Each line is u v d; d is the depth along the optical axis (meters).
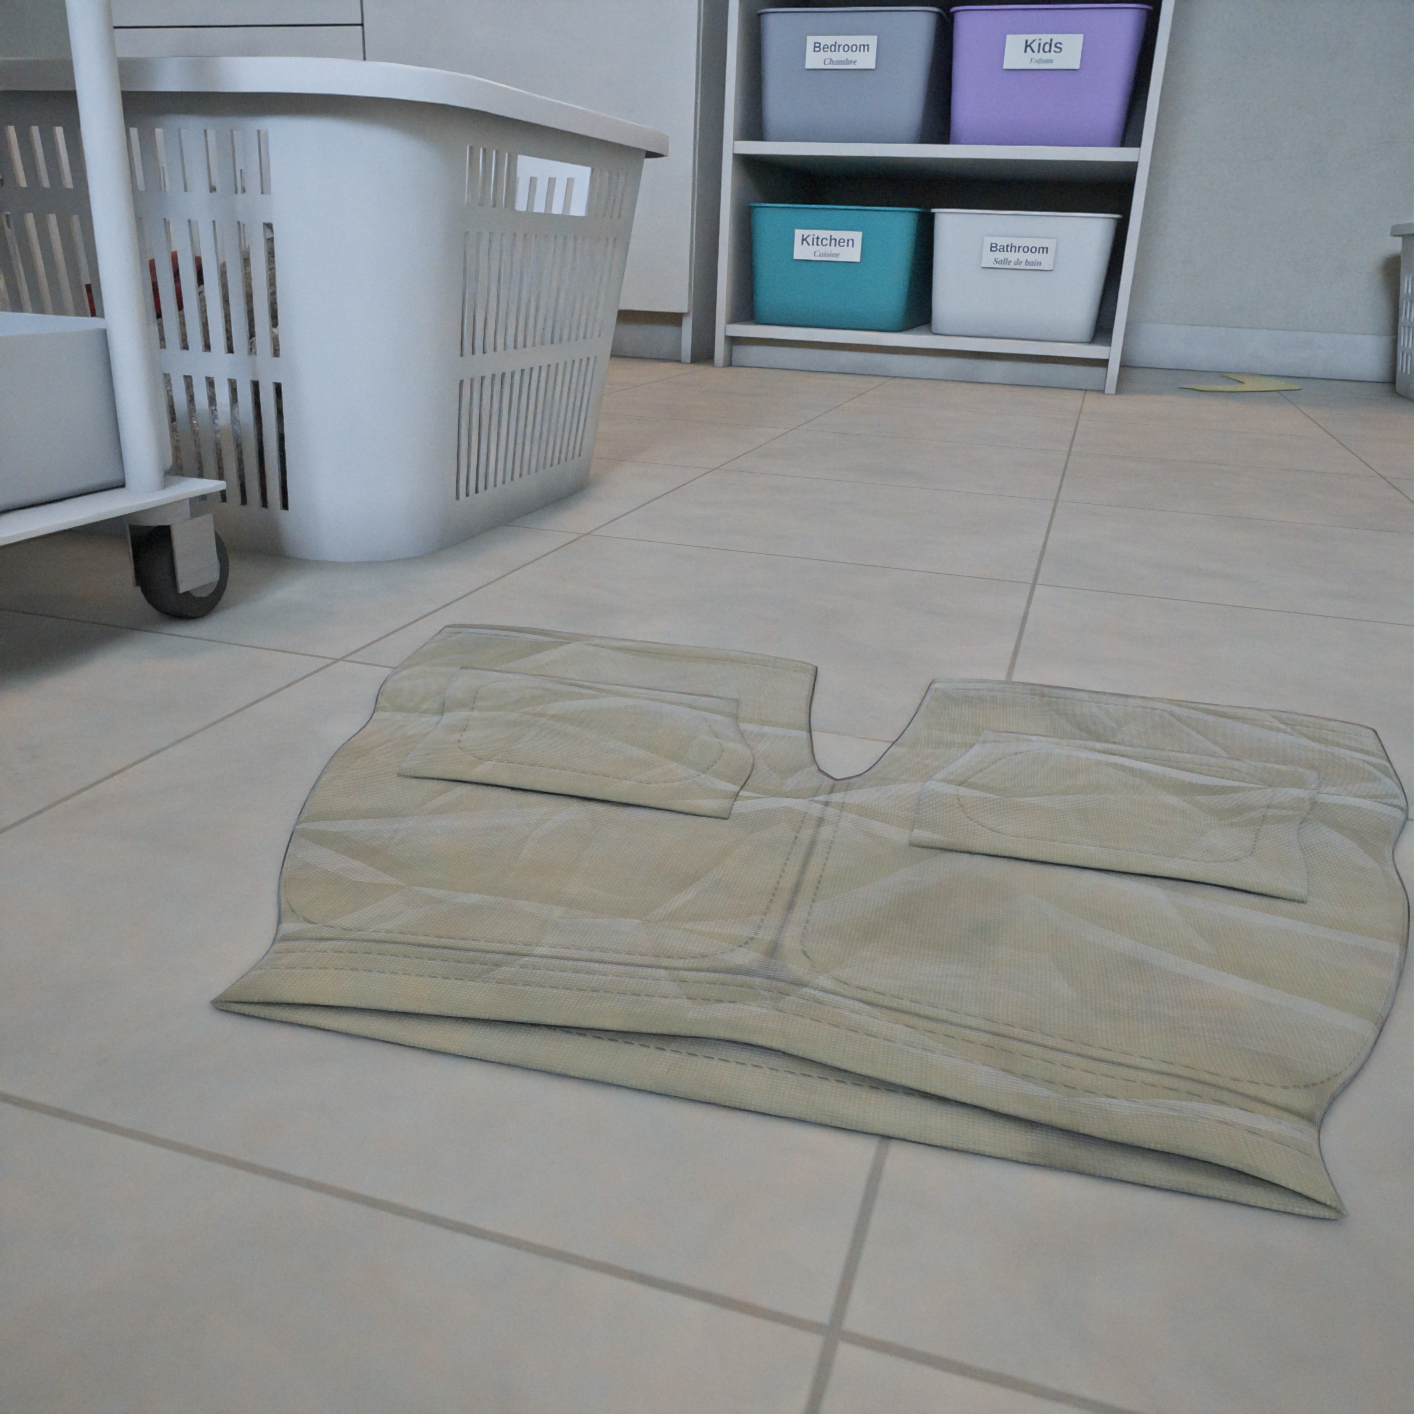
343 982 0.326
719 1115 0.291
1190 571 0.829
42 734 0.491
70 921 0.361
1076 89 1.839
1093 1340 0.235
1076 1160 0.278
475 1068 0.304
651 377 1.893
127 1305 0.234
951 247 1.959
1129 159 1.815
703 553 0.823
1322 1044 0.322
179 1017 0.319
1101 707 0.554
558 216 0.837
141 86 0.644
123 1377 0.219
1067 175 2.174
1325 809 0.461
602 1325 0.234
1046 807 0.445
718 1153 0.279
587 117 0.802
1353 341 2.319
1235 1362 0.231
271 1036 0.313
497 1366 0.224
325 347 0.702
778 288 2.065
